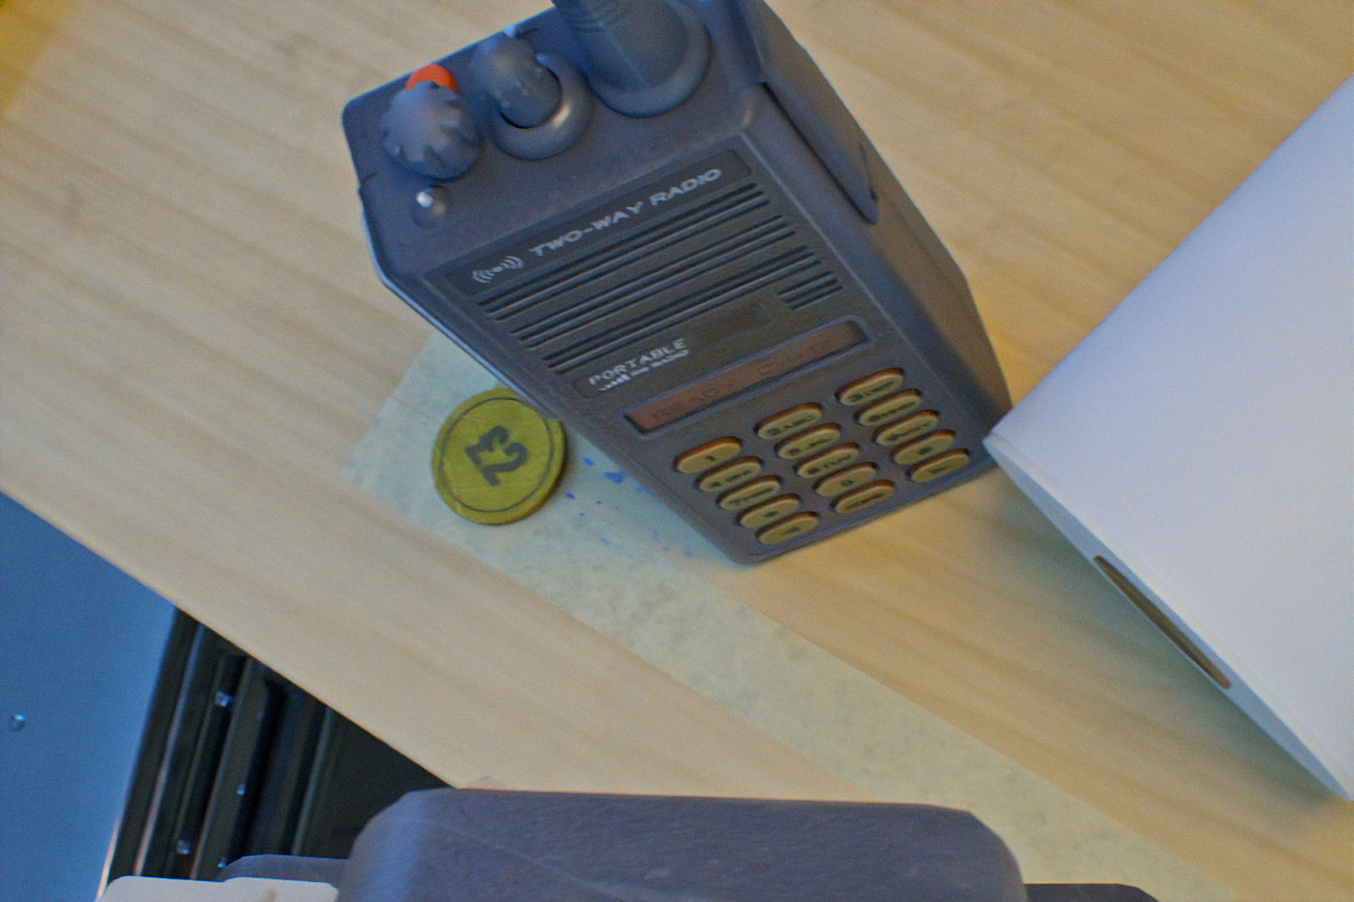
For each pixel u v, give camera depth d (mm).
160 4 658
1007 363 564
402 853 96
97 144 652
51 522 627
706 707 563
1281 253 465
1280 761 524
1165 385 464
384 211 427
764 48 411
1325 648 453
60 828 1239
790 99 420
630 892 93
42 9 668
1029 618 547
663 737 564
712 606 569
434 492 597
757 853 97
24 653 1271
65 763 1248
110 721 1247
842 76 595
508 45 407
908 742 547
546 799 101
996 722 543
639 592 575
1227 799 525
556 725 572
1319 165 472
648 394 481
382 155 430
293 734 1357
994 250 572
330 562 600
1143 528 455
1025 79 581
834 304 471
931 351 498
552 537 585
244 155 638
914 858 97
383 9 637
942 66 588
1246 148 561
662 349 468
